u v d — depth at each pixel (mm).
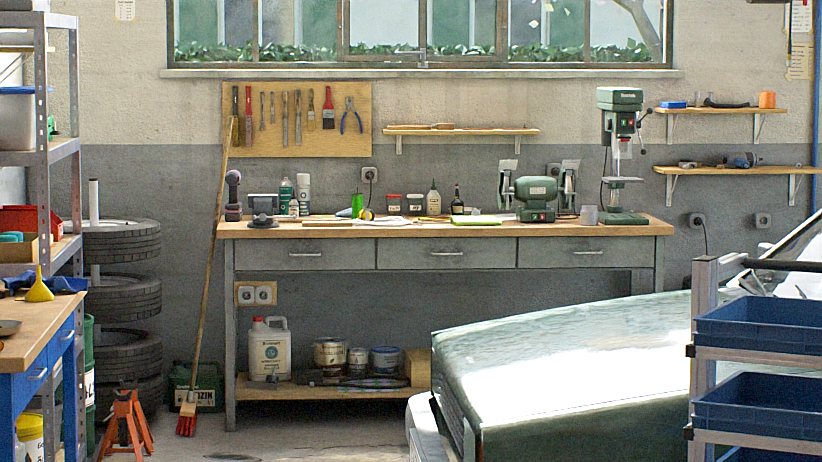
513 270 7207
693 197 7796
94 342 7282
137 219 7362
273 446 6908
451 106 7660
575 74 7654
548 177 7323
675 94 7735
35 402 6407
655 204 7787
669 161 7768
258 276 7678
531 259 7188
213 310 7680
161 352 7289
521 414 4195
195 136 7583
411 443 5023
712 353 3547
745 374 3917
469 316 7778
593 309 5391
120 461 6652
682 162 7678
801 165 7638
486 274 7762
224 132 7570
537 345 4887
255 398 7171
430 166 7682
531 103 7687
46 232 5492
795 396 3868
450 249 7155
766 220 7795
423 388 7318
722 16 7710
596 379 4384
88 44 7496
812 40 7757
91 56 7503
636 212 7784
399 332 7762
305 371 7417
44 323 4636
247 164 7617
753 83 7760
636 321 5027
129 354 7078
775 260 3928
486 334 5224
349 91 7593
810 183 7836
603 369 4470
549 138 7711
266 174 7629
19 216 6126
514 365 4674
